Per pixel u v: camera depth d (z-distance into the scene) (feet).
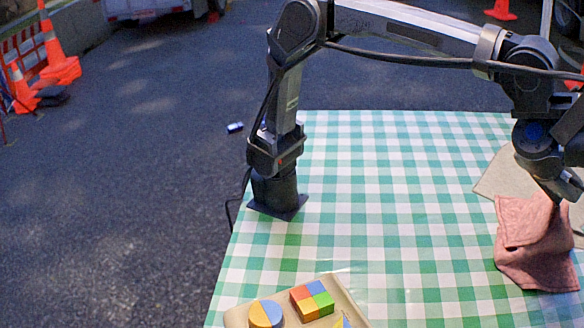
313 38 1.512
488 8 17.294
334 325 1.668
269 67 1.825
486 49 1.089
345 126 3.245
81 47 16.152
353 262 2.096
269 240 2.296
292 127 2.131
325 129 3.236
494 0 18.919
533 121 1.161
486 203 2.329
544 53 0.962
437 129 3.085
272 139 2.092
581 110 0.947
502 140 2.874
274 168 2.172
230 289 2.029
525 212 1.912
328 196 2.560
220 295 2.001
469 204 2.344
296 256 2.176
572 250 1.885
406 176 2.641
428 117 3.251
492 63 1.069
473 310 1.730
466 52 1.158
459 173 2.604
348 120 3.321
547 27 2.508
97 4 17.430
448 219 2.265
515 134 1.200
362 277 2.006
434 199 2.423
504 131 2.976
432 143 2.930
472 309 1.736
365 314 1.819
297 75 1.890
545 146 1.102
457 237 2.138
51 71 12.915
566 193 1.267
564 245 1.761
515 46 1.042
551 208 1.650
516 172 2.512
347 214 2.406
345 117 3.366
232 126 8.905
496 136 2.927
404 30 1.279
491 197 2.361
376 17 1.327
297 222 2.395
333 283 1.943
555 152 1.093
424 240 2.157
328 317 1.794
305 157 2.940
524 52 0.982
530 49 0.986
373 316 1.803
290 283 2.027
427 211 2.344
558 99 1.090
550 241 1.712
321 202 2.520
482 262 1.962
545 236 1.732
